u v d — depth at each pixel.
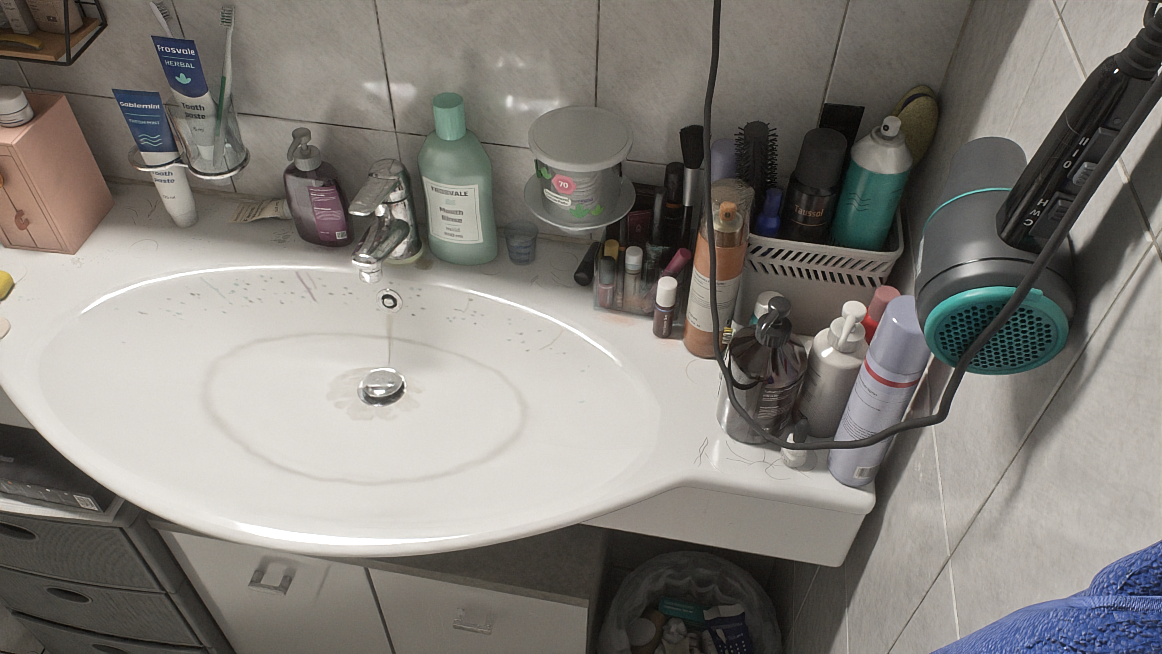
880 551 0.899
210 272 1.116
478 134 1.070
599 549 1.173
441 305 1.115
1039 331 0.512
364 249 1.023
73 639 1.488
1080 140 0.452
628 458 0.934
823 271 0.993
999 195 0.540
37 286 1.089
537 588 1.123
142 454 0.964
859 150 0.884
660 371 1.005
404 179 1.051
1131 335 0.462
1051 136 0.474
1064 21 0.615
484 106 1.040
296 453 1.042
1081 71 0.576
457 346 1.135
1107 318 0.491
